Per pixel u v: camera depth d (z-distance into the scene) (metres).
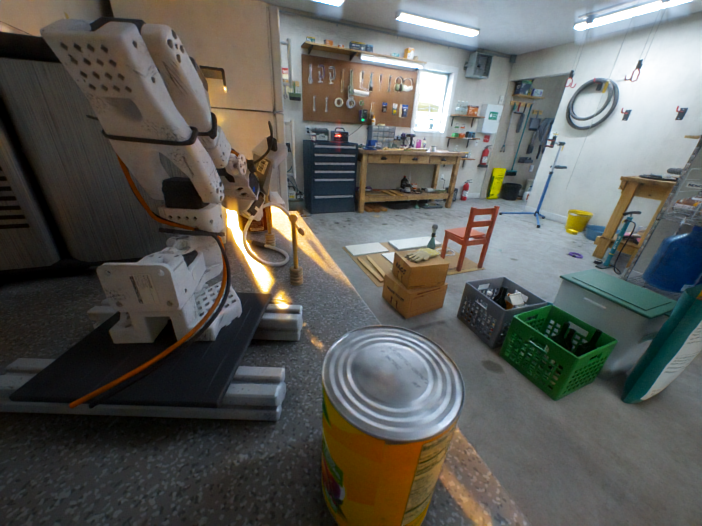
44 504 0.169
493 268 2.637
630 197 2.715
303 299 0.385
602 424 1.225
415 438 0.117
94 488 0.177
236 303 0.280
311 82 3.677
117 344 0.242
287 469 0.193
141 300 0.215
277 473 0.191
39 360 0.229
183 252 0.265
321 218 3.809
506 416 1.235
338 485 0.150
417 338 0.174
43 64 0.308
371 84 3.938
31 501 0.170
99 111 0.201
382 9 3.182
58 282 0.391
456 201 5.270
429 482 0.141
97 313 0.291
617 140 3.520
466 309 1.802
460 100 4.608
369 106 4.083
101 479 0.182
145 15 1.227
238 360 0.234
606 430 1.200
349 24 3.563
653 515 0.931
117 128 0.212
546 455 1.091
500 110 4.814
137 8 1.210
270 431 0.216
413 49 3.850
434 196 4.567
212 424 0.219
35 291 0.369
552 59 4.106
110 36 0.163
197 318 0.255
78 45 0.170
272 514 0.170
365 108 4.074
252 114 1.533
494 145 5.210
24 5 0.726
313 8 3.262
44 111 0.323
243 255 0.504
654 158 3.228
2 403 0.214
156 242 0.425
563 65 3.982
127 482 0.181
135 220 0.402
